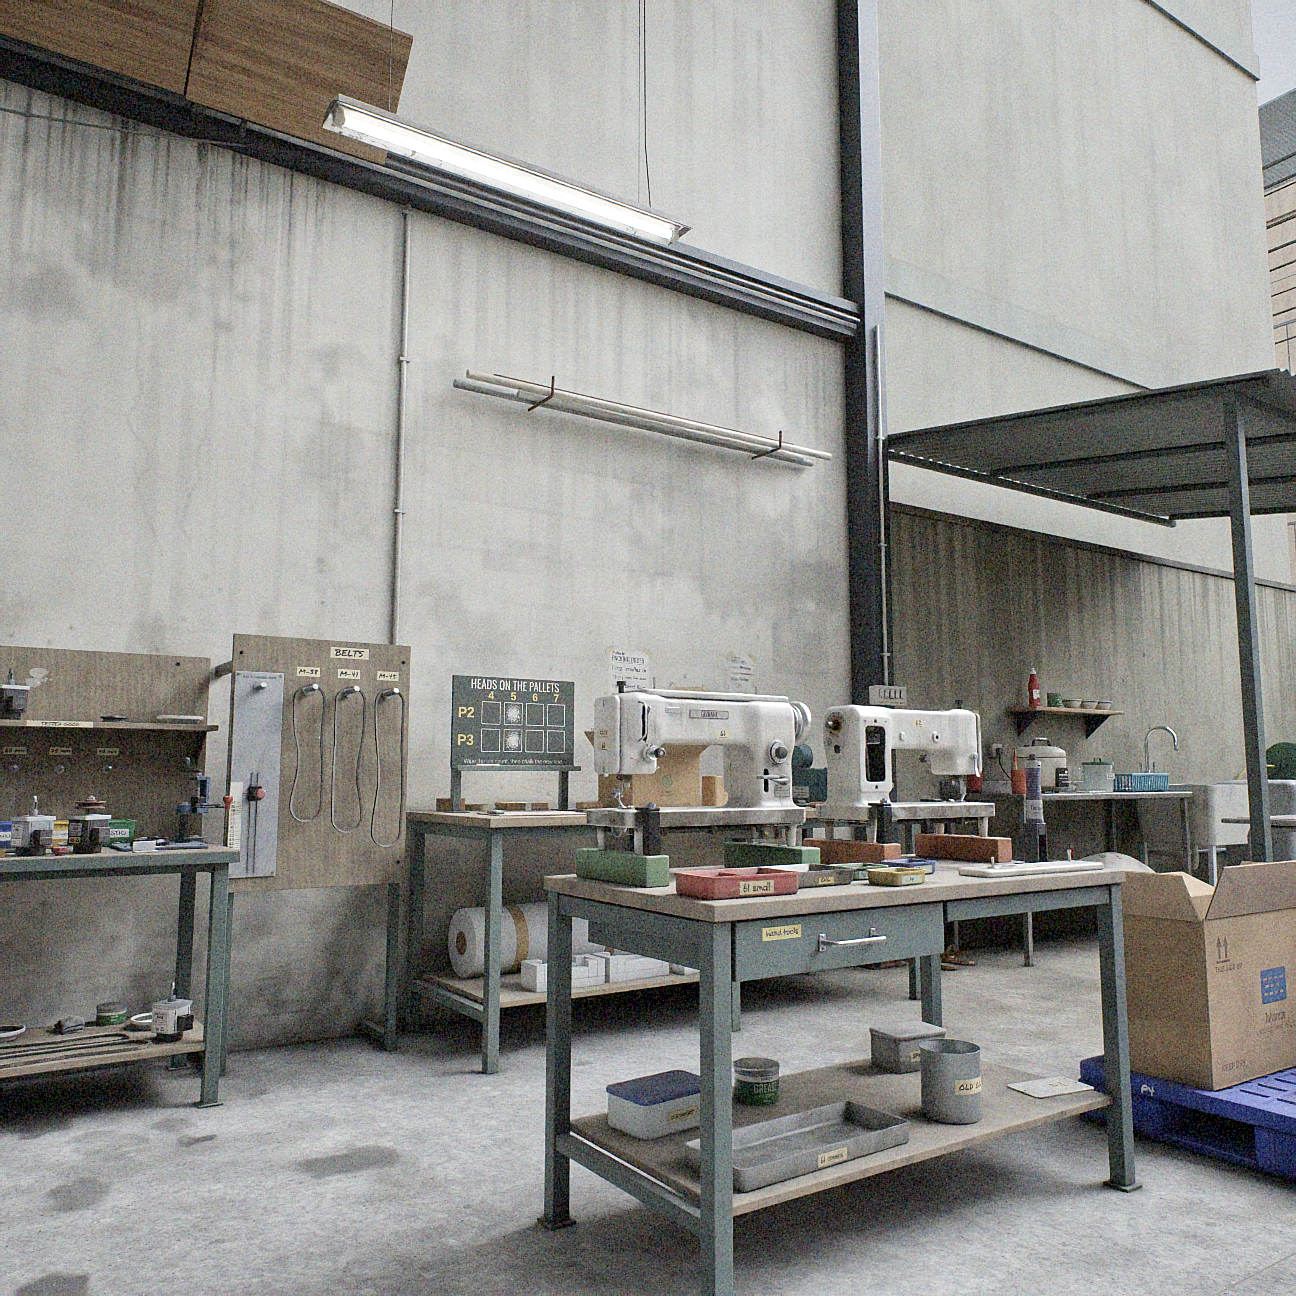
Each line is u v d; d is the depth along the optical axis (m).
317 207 3.941
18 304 3.353
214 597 3.601
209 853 2.954
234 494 3.672
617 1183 1.965
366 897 3.796
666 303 4.835
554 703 3.987
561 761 3.980
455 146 3.242
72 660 3.271
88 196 3.499
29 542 3.306
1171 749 6.836
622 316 4.688
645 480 4.672
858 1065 2.617
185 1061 3.296
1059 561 6.347
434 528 4.082
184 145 3.690
